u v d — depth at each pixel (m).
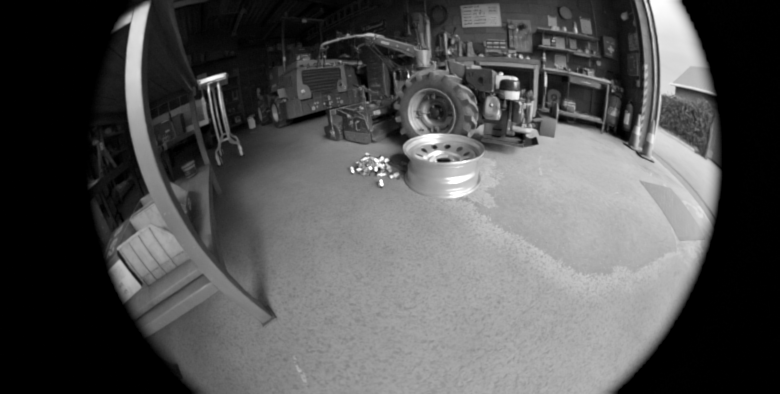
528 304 0.300
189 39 1.892
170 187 0.129
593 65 1.657
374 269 0.481
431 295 0.391
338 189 0.911
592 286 0.249
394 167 1.115
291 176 1.064
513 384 0.113
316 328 0.286
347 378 0.173
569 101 1.984
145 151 0.073
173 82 0.331
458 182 0.783
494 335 0.252
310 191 0.897
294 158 1.359
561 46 1.894
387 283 0.435
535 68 1.824
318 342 0.250
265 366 0.134
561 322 0.209
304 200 0.820
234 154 1.632
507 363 0.172
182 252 0.153
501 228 0.585
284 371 0.144
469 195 0.799
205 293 0.141
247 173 1.128
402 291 0.409
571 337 0.154
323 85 2.698
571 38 1.721
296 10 3.913
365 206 0.776
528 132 0.886
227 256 0.427
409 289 0.414
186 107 1.239
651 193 0.403
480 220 0.642
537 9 1.842
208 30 2.345
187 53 2.025
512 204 0.699
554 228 0.519
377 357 0.234
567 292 0.279
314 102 2.544
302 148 1.585
